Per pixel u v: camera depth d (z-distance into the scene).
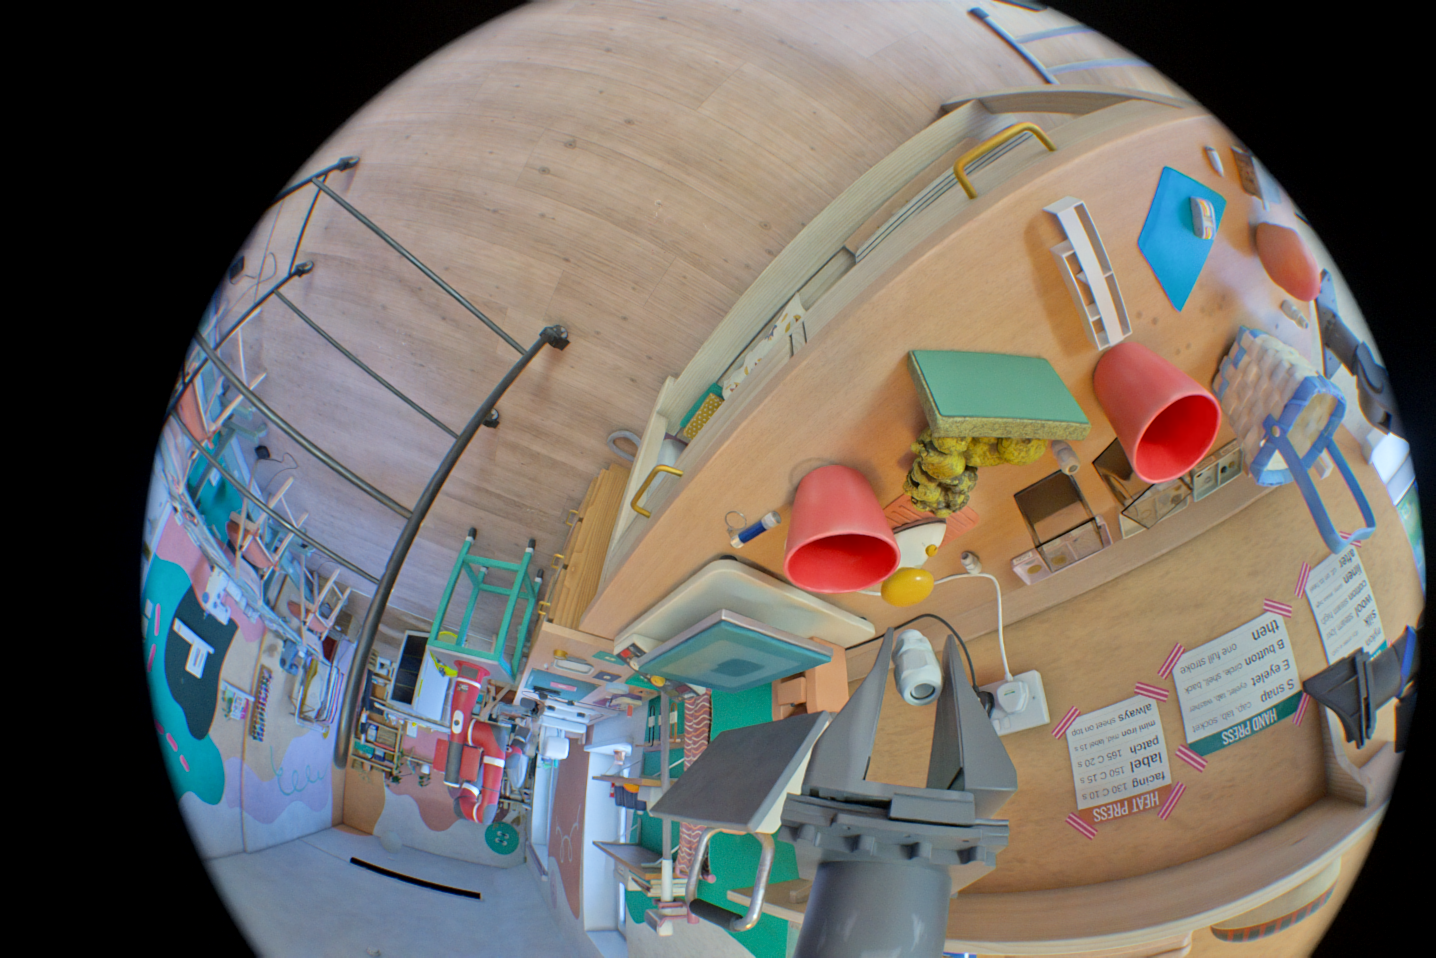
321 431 0.881
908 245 0.252
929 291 0.215
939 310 0.227
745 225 0.715
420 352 0.818
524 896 3.079
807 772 0.126
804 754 0.453
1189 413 0.195
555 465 1.416
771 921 0.759
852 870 0.116
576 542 1.206
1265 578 0.255
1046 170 0.111
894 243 0.273
